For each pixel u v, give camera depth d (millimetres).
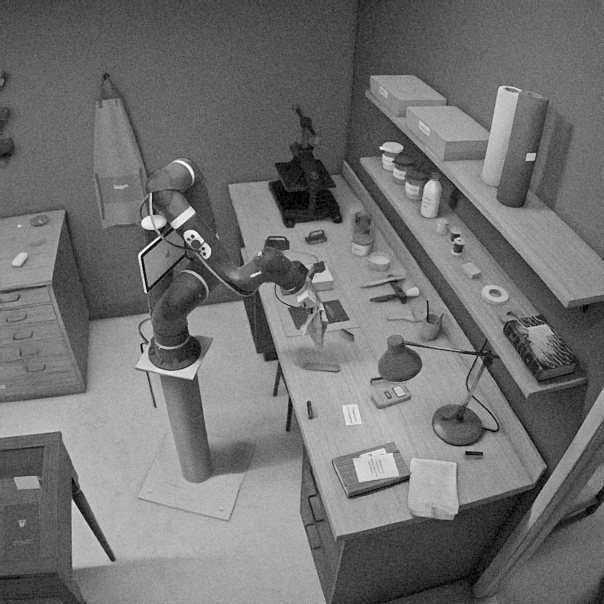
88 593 2185
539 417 1697
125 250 3339
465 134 1726
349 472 1705
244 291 1821
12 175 2846
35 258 2666
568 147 1387
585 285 1235
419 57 2159
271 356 3340
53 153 2836
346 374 2076
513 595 2206
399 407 1955
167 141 2967
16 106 2612
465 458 1781
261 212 2968
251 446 2861
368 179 2997
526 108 1324
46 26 2398
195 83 2797
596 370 1398
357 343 2206
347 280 2522
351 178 3174
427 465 1745
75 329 3021
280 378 3257
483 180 1615
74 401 3062
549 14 1324
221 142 3049
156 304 1983
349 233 2826
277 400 3126
